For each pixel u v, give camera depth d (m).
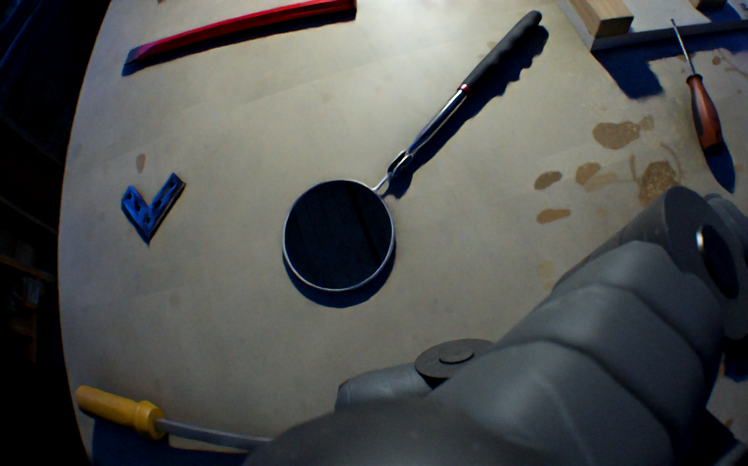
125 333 0.252
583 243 0.259
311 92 0.330
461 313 0.248
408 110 0.314
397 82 0.326
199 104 0.340
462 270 0.260
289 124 0.319
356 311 0.254
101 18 1.341
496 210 0.275
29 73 1.115
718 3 0.316
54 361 0.997
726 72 0.308
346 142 0.307
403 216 0.279
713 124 0.258
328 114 0.319
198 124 0.330
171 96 0.349
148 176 0.313
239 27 0.363
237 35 0.373
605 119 0.297
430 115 0.311
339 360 0.241
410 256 0.267
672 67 0.314
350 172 0.296
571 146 0.290
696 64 0.314
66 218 0.304
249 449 0.201
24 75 1.086
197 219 0.291
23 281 0.655
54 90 1.309
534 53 0.329
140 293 0.267
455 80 0.322
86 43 1.443
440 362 0.075
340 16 0.366
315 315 0.255
